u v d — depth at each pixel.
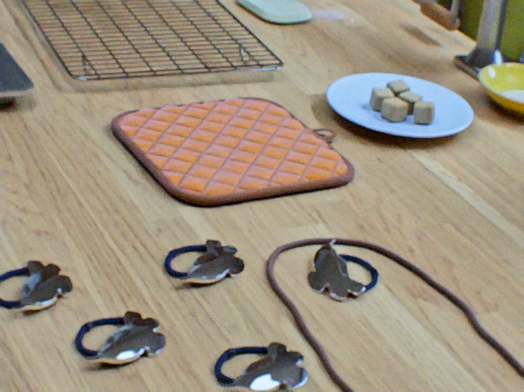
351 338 0.916
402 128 1.241
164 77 1.284
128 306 0.923
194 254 1.000
